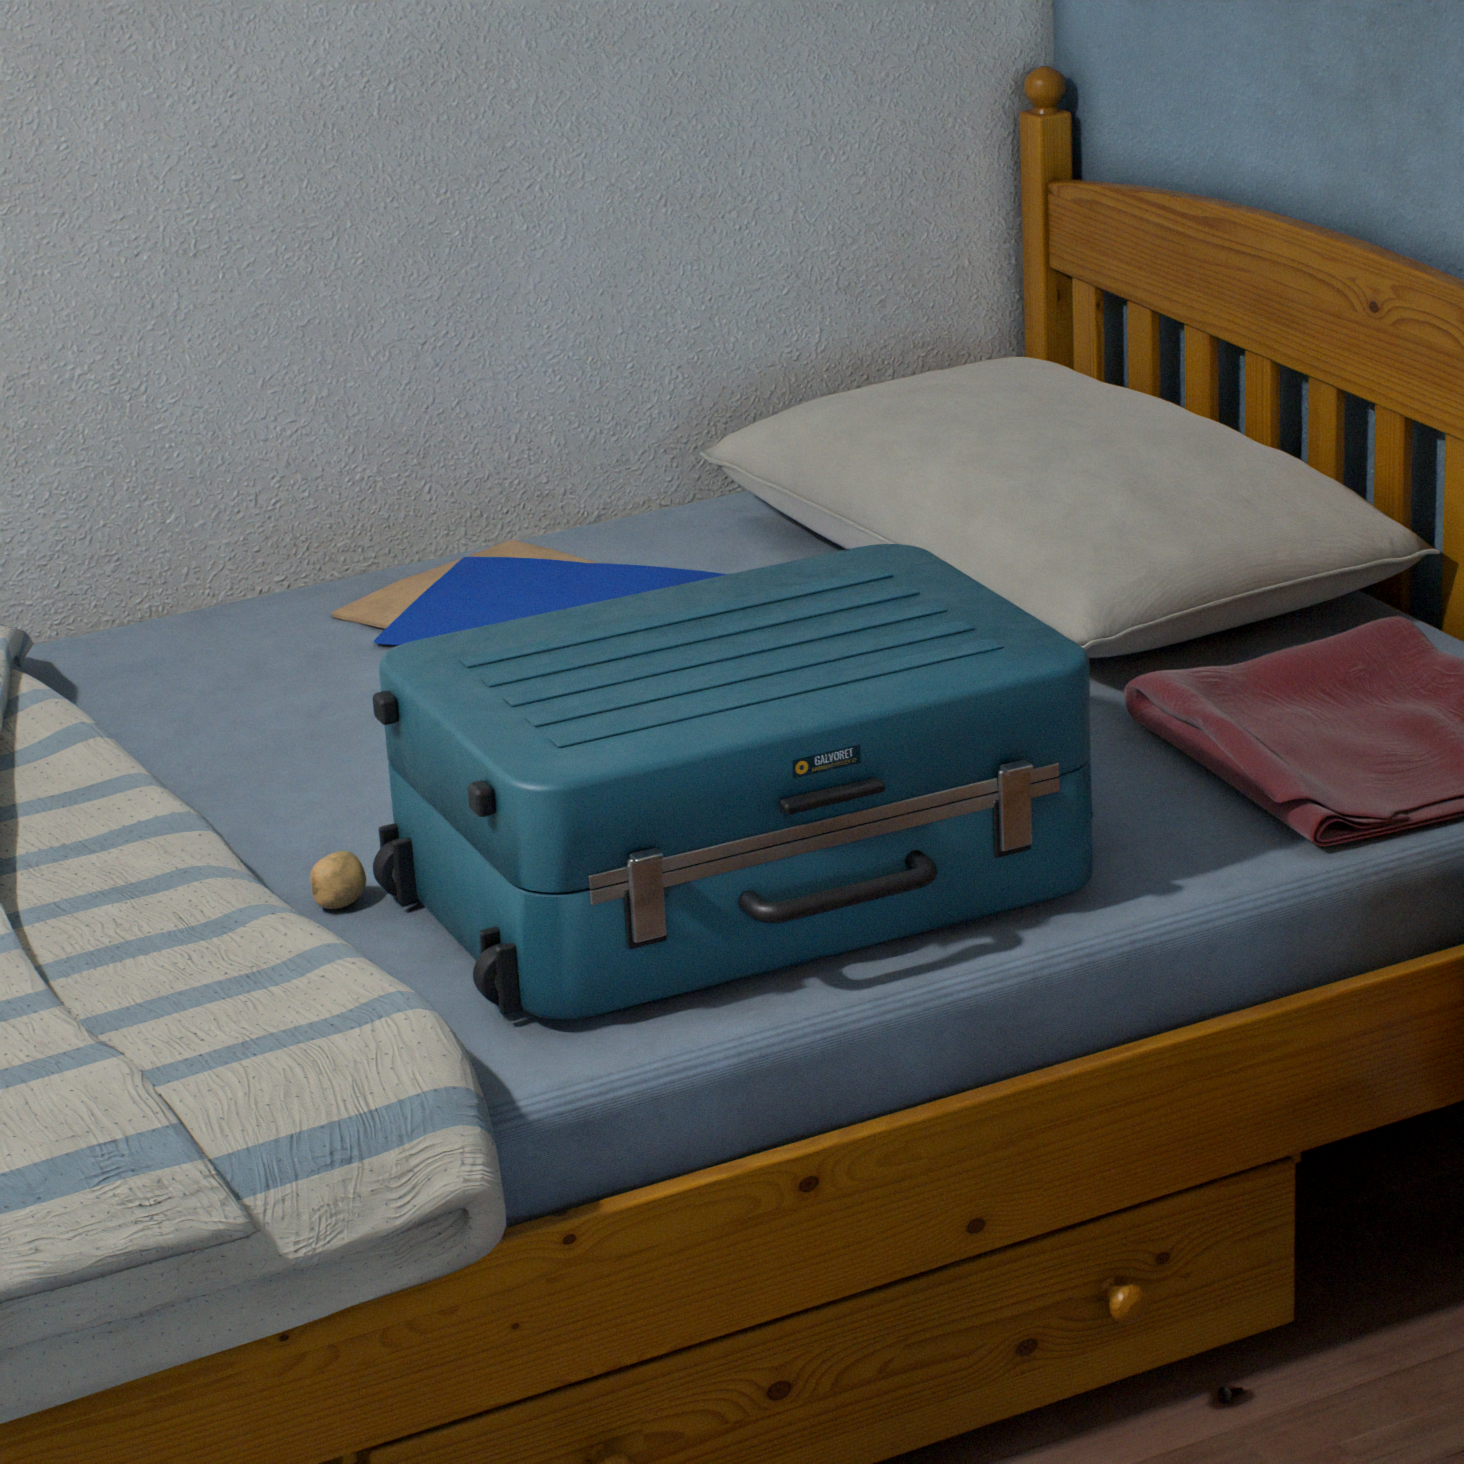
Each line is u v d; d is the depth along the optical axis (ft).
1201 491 11.913
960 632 10.277
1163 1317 10.512
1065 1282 10.301
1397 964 10.534
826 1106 9.835
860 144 13.647
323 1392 9.280
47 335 12.467
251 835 11.026
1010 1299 10.229
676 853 9.660
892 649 10.189
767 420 13.087
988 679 9.953
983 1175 10.025
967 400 12.675
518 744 9.709
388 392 13.107
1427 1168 11.722
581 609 10.597
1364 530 11.903
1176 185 13.340
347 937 10.346
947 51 13.686
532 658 10.267
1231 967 10.315
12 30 12.076
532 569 12.921
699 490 13.815
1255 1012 10.309
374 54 12.671
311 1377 9.249
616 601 10.642
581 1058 9.623
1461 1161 11.752
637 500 13.709
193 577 12.998
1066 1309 10.335
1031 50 13.848
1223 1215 10.489
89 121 12.292
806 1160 9.734
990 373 12.977
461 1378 9.458
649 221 13.356
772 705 9.864
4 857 10.407
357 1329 9.265
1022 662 10.052
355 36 12.618
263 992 9.540
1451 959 10.556
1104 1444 10.409
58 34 12.149
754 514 13.412
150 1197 8.682
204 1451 9.176
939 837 9.997
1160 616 11.543
